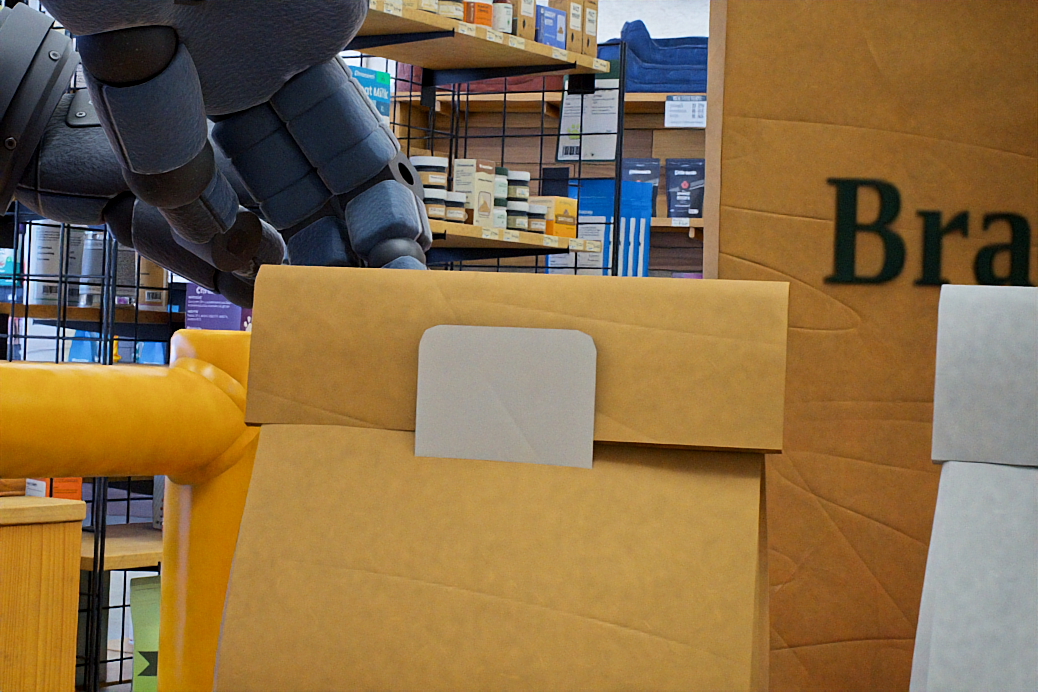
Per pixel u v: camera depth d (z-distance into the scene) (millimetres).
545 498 432
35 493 2939
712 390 432
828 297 636
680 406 433
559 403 437
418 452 443
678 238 8345
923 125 630
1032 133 623
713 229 646
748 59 642
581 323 442
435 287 450
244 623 429
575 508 430
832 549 636
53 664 2649
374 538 433
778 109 640
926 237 629
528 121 8542
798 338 639
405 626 421
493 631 417
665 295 439
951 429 410
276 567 433
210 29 525
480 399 440
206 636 1600
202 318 3043
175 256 616
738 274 643
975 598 390
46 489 2914
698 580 418
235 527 1606
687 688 408
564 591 420
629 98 8010
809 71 638
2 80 616
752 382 431
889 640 632
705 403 432
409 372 448
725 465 431
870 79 633
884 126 632
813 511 637
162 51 515
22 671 2604
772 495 640
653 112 8362
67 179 622
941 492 407
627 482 432
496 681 413
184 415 1557
